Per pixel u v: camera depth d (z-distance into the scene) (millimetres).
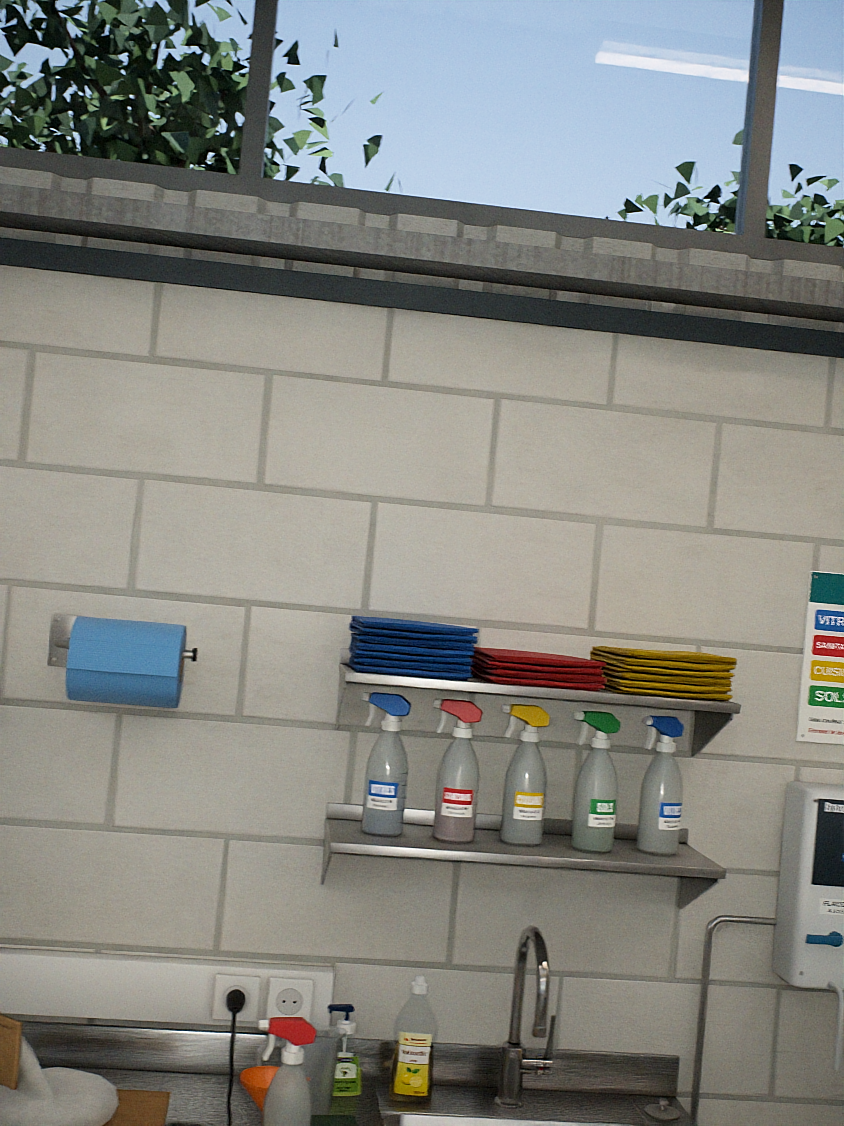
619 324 2594
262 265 2597
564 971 2578
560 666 2405
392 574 2548
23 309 2480
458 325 2565
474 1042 2556
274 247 2445
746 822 2617
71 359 2489
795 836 2541
